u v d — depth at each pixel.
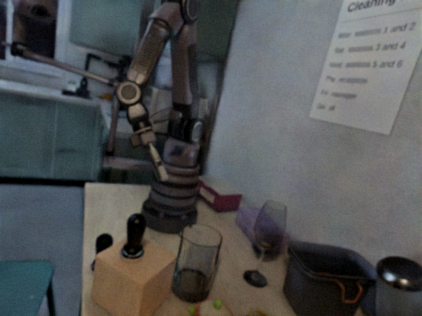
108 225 0.833
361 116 0.790
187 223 0.881
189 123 0.827
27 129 2.355
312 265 0.708
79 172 2.646
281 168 1.083
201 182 1.192
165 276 0.557
